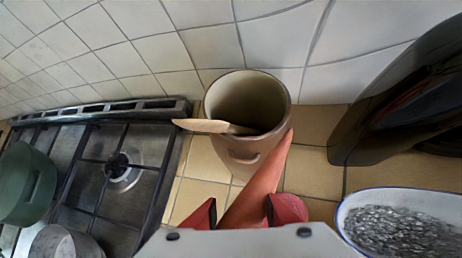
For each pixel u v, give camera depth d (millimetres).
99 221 567
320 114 335
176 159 505
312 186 310
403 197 234
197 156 456
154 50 395
